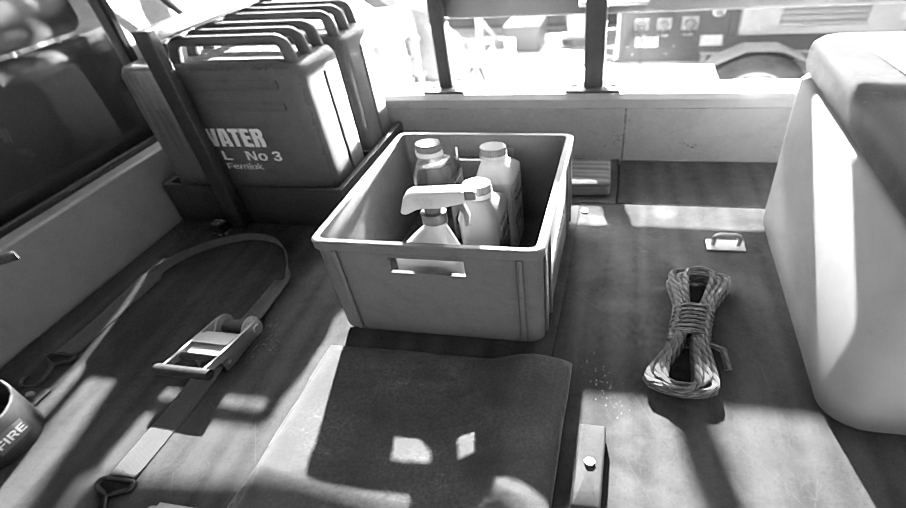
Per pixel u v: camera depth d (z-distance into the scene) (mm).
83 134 1220
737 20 3628
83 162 1238
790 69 3508
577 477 660
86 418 827
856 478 662
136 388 869
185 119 1050
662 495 664
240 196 1198
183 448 771
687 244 1065
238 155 1141
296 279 1069
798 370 800
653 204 1192
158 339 959
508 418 738
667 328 888
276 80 1003
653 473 687
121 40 1184
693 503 653
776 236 993
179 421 807
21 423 775
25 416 789
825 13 3509
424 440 747
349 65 1161
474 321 864
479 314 850
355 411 794
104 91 1247
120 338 968
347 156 1179
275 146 1108
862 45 820
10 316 944
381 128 1327
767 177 1246
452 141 1076
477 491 664
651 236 1095
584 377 819
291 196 1171
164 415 819
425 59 2647
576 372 828
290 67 990
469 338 903
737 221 1115
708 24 3679
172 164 1198
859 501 640
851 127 688
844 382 683
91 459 767
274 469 725
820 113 802
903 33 850
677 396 768
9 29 1032
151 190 1208
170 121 1111
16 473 758
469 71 2452
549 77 2653
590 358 848
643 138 1325
